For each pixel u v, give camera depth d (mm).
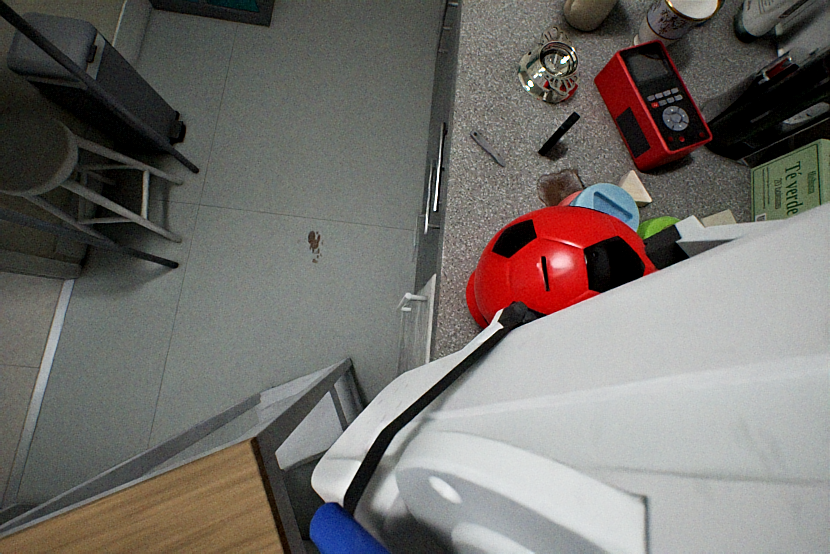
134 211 1266
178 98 1354
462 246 399
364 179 1367
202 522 303
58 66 900
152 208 1274
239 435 1173
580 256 208
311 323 1256
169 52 1383
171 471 311
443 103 850
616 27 471
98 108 1039
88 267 1219
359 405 1092
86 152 1187
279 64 1417
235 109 1367
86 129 1188
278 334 1239
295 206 1323
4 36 922
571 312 75
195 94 1363
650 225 401
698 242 74
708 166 447
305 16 1465
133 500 301
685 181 440
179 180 1277
